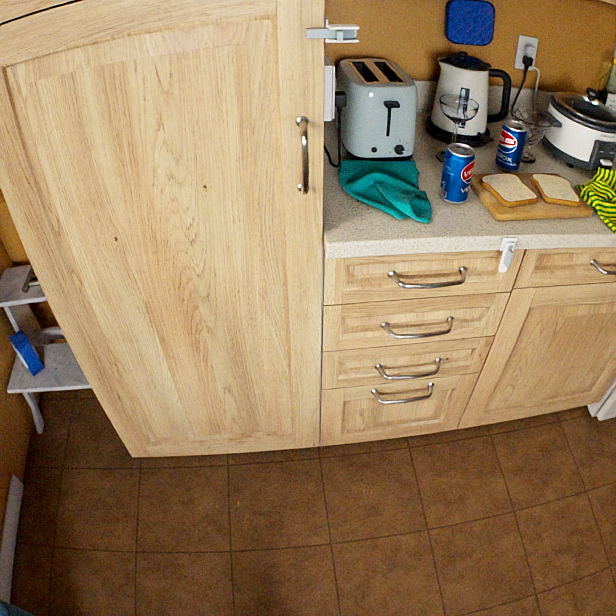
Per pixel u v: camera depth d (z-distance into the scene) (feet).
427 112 4.417
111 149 2.455
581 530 4.425
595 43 3.880
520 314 3.796
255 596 4.169
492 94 4.305
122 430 4.430
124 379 3.899
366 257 3.217
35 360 4.869
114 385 3.921
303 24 2.089
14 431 4.917
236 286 3.288
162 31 2.043
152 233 2.900
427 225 3.101
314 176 2.743
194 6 1.953
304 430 4.683
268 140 2.570
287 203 2.858
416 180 3.436
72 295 3.167
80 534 4.510
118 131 2.384
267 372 3.982
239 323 3.544
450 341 3.941
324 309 3.524
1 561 3.925
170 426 4.440
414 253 3.082
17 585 3.984
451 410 4.735
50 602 3.916
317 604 4.114
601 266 3.523
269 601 4.135
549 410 5.071
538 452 5.168
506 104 3.803
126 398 4.108
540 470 5.004
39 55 1.971
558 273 3.504
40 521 4.560
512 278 3.488
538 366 4.390
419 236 3.019
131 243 2.932
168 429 4.475
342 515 4.776
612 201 3.389
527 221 3.166
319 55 2.219
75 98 2.195
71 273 3.062
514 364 4.321
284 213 2.909
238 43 2.134
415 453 5.258
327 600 4.142
